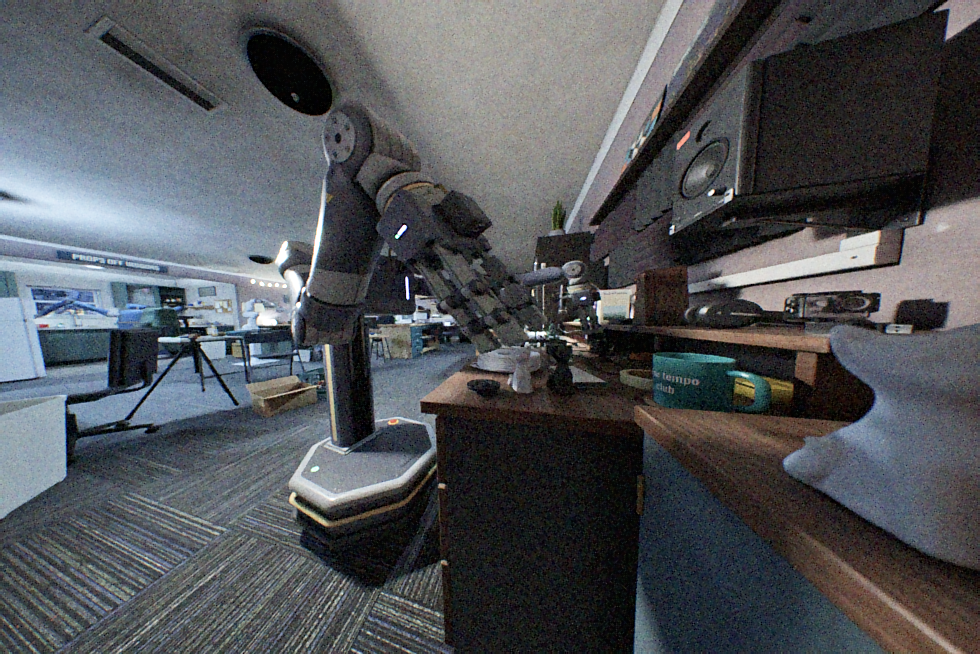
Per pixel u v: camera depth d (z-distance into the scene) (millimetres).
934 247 285
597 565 304
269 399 1529
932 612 60
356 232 216
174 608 503
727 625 118
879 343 84
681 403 280
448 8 757
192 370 3145
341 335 349
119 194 1794
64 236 2606
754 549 104
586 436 292
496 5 751
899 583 67
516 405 320
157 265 3631
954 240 272
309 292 271
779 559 94
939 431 75
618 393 365
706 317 403
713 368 258
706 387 263
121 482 911
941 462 73
